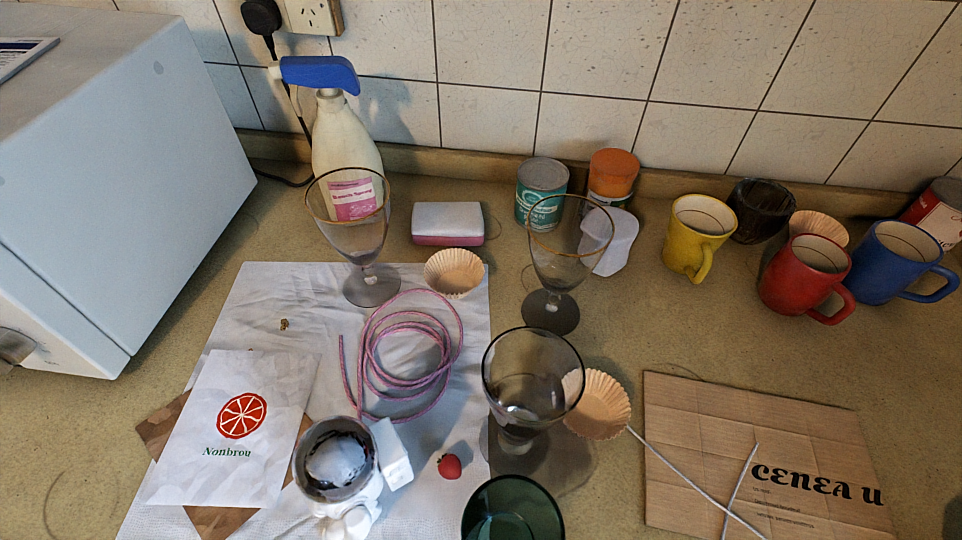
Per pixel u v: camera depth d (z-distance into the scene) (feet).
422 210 2.247
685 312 2.017
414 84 2.228
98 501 1.477
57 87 1.436
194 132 1.941
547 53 2.034
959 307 2.071
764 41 1.885
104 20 1.760
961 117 2.013
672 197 2.483
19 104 1.369
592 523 1.470
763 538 1.432
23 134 1.291
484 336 1.910
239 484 1.509
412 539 1.427
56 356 1.583
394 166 2.567
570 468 1.576
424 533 1.438
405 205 2.425
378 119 2.403
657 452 1.596
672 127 2.224
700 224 2.148
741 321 1.993
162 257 1.844
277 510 1.470
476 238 2.194
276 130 2.541
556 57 2.042
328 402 1.708
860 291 2.033
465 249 2.082
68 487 1.502
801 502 1.512
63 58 1.558
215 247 2.200
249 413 1.666
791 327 1.979
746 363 1.860
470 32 2.008
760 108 2.098
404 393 1.738
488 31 1.995
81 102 1.444
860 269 1.996
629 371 1.824
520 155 2.483
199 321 1.928
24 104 1.369
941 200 2.032
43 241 1.376
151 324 1.826
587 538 1.442
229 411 1.669
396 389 1.748
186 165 1.917
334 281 2.079
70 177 1.436
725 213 2.031
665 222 2.387
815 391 1.787
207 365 1.786
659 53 1.973
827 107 2.056
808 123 2.122
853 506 1.508
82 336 1.540
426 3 1.941
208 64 2.288
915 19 1.759
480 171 2.517
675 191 2.451
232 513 1.457
